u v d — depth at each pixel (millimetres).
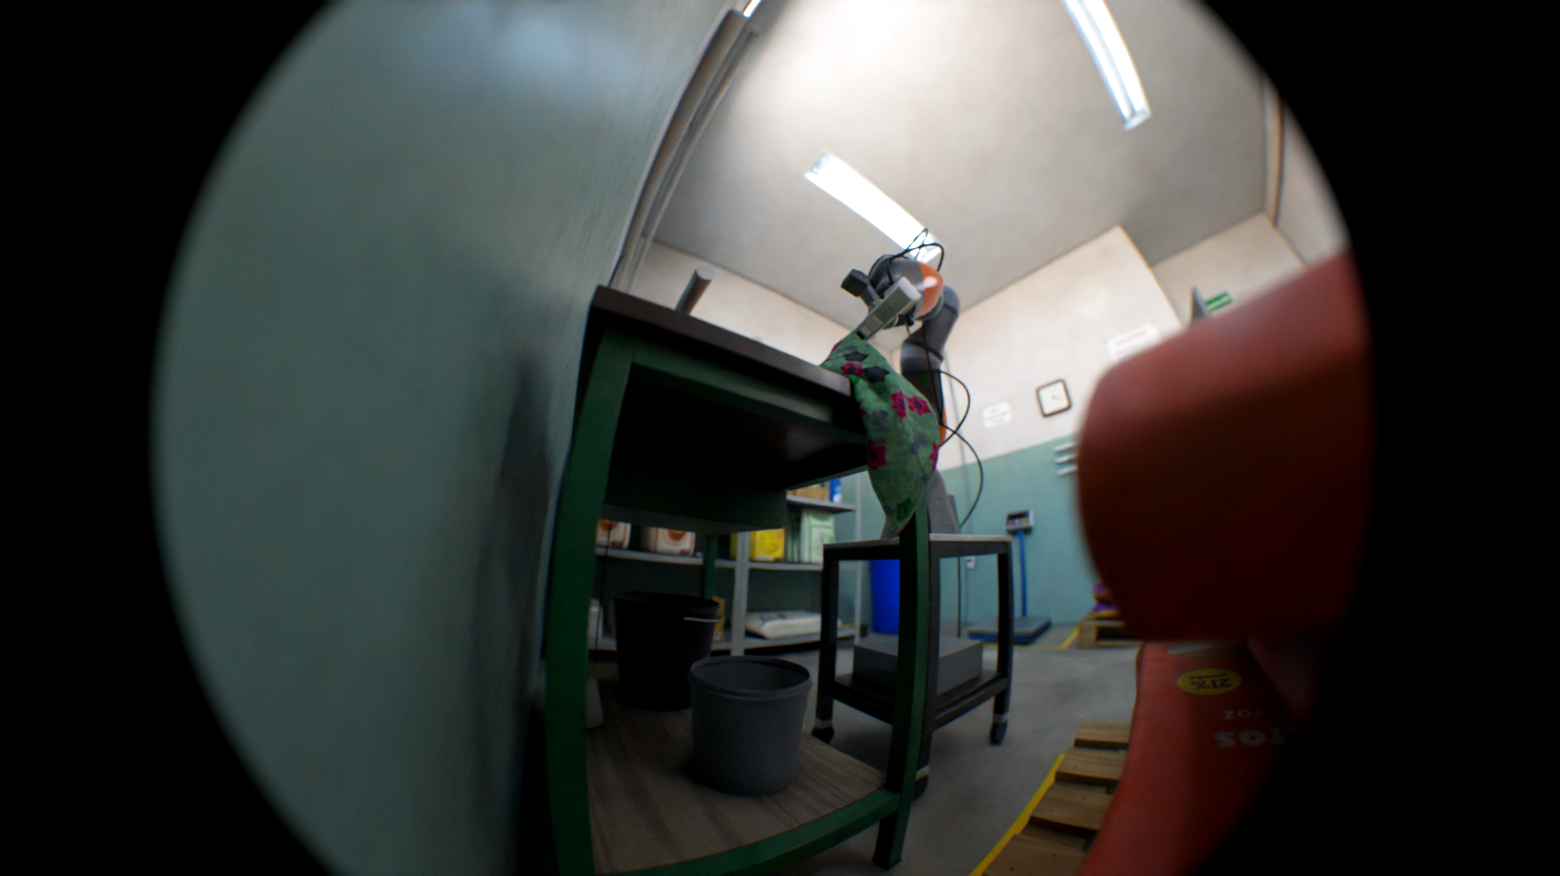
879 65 1190
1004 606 761
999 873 150
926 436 443
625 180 483
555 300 344
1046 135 1281
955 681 663
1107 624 1095
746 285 2941
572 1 61
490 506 263
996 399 2626
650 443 668
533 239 191
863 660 805
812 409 435
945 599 2602
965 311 3045
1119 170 1248
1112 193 1433
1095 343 1878
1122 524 59
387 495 88
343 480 59
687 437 623
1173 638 53
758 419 530
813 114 1541
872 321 565
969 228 2161
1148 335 1496
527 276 211
